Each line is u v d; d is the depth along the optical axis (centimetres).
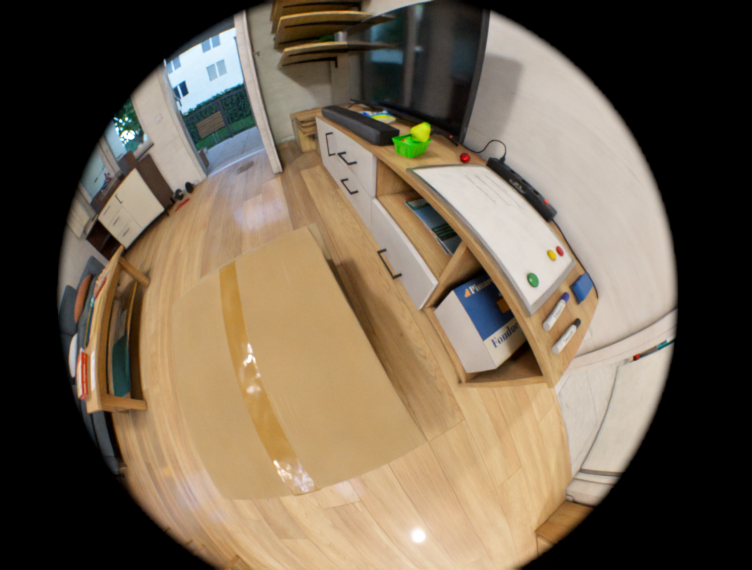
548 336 22.7
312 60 71.3
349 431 22.2
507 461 43.5
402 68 34.1
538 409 51.6
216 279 32.8
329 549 26.5
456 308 51.6
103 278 34.9
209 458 17.4
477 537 23.8
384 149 47.1
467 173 41.1
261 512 33.8
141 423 37.9
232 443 19.8
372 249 85.7
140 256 97.1
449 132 41.2
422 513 37.1
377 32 22.6
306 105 129.1
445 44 15.3
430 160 44.5
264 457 19.5
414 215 61.4
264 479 17.5
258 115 73.1
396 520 36.2
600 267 25.0
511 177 39.6
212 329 28.2
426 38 16.4
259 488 16.5
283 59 48.5
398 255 66.0
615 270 19.5
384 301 74.8
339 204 100.1
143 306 73.1
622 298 18.0
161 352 61.3
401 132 56.3
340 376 25.7
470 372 54.3
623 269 16.4
